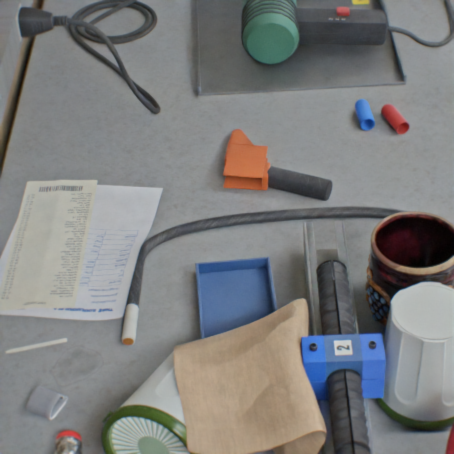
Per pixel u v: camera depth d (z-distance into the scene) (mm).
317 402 974
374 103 1356
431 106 1348
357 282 1113
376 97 1366
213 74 1410
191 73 1420
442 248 1056
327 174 1250
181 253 1154
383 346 924
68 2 1573
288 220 1186
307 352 921
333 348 924
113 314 1081
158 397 892
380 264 1005
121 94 1387
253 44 1395
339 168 1258
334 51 1444
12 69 1204
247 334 959
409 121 1325
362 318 1074
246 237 1171
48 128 1335
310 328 1056
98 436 972
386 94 1371
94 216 1204
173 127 1329
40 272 1134
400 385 951
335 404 895
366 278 1117
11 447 965
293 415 877
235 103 1365
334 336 934
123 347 1053
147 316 1084
